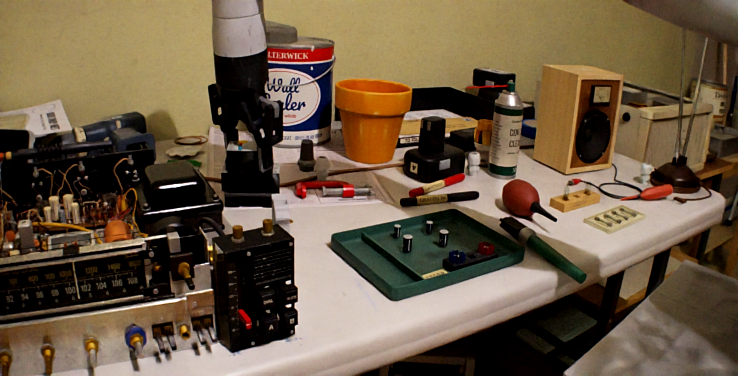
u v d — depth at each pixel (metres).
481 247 0.718
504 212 0.888
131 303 0.477
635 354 0.496
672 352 0.496
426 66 1.483
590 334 1.905
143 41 1.083
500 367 1.730
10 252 0.475
